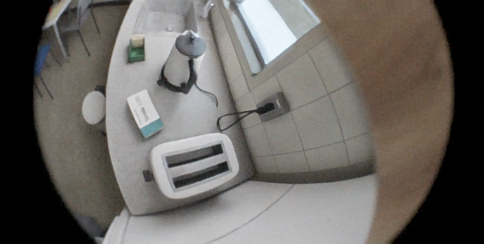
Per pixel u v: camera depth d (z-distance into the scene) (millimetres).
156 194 309
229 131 615
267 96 523
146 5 591
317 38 349
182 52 388
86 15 488
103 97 595
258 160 579
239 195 411
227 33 716
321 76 351
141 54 489
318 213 170
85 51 734
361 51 53
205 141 345
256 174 599
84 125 583
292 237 129
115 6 1150
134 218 193
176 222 234
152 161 239
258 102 563
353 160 262
